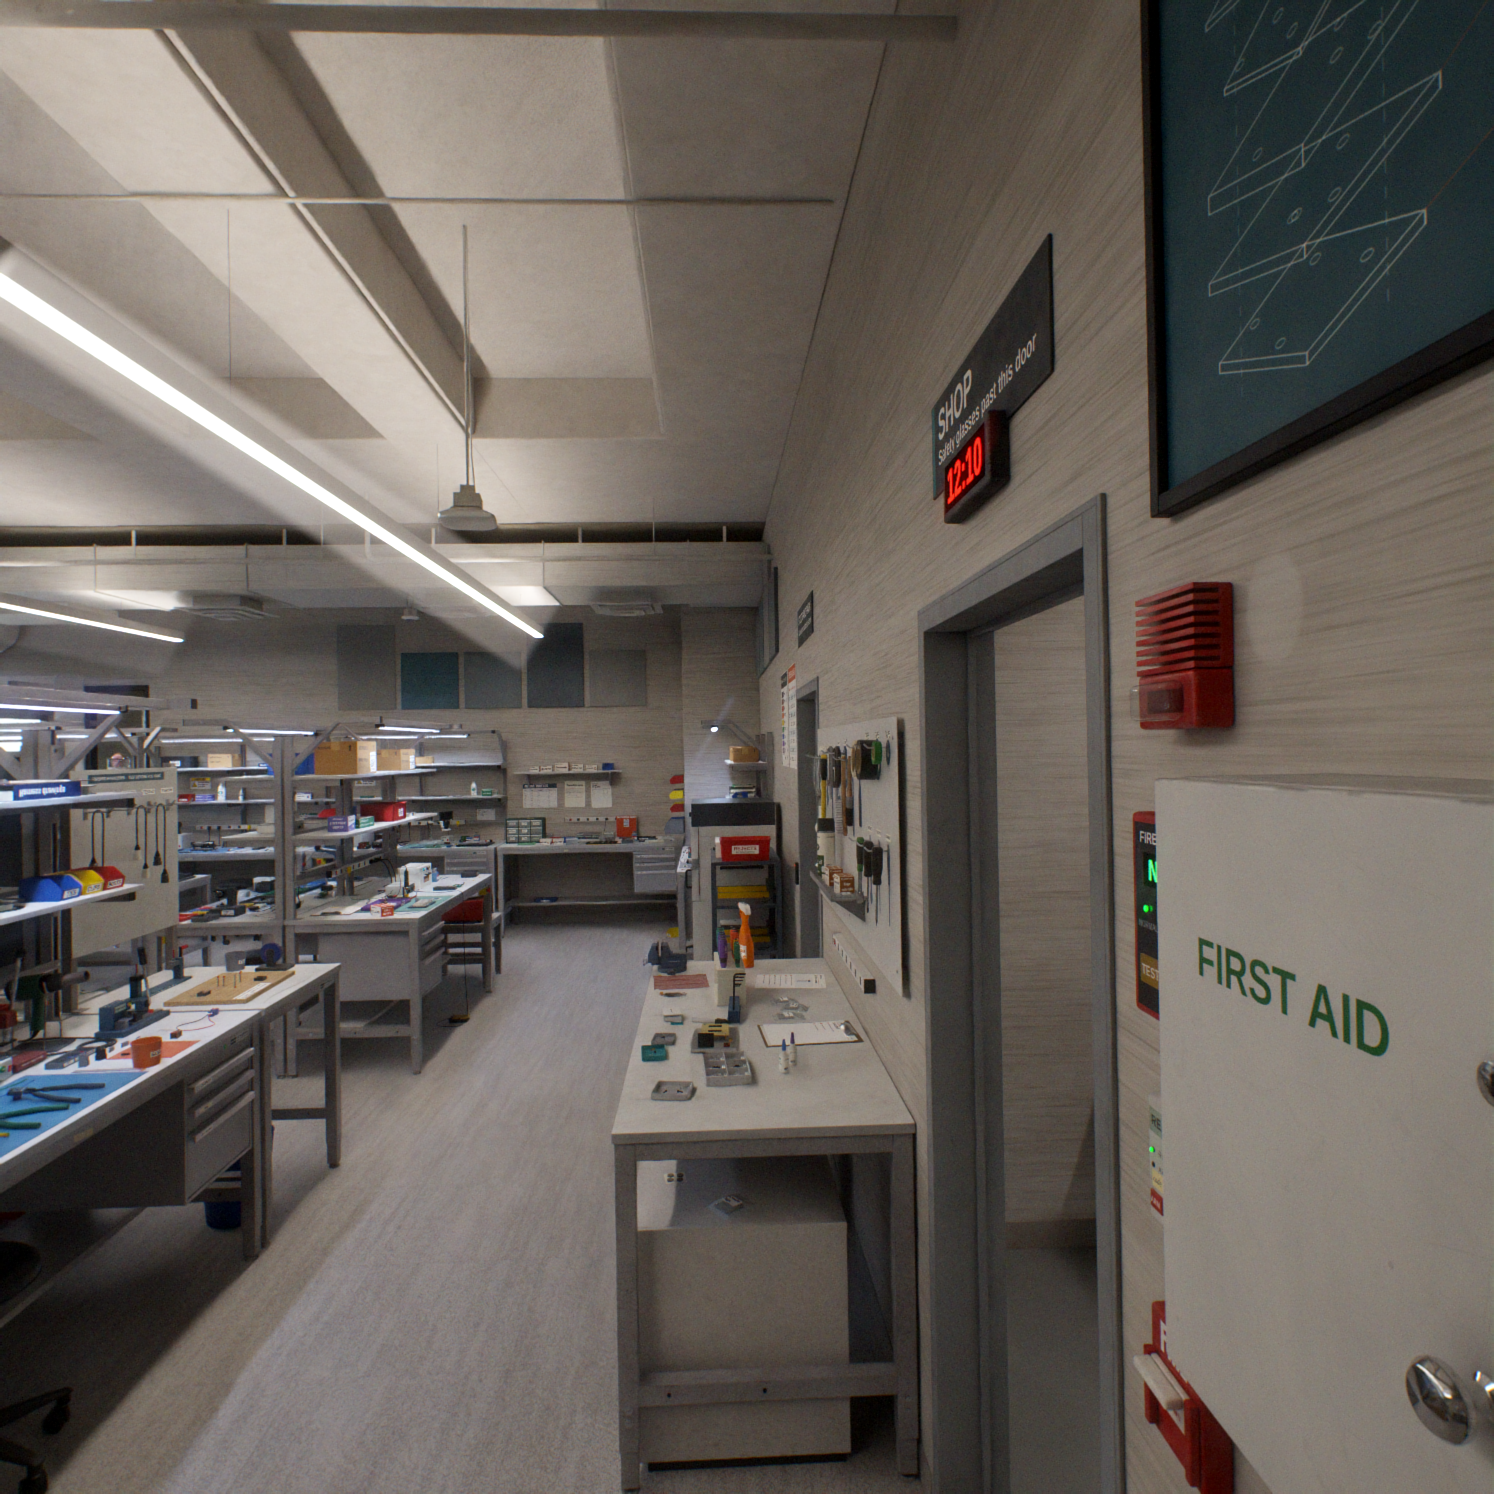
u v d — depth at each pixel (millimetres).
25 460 5777
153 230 3925
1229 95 867
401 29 1775
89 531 7563
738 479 6444
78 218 3828
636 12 1778
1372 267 686
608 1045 5792
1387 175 670
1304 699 789
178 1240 3548
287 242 3362
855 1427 2517
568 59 2992
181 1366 2816
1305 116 759
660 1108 2447
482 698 9871
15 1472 2409
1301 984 561
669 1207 2485
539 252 4150
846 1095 2516
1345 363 717
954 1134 2130
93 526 7431
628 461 6004
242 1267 3354
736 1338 2378
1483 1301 431
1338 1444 534
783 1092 2545
